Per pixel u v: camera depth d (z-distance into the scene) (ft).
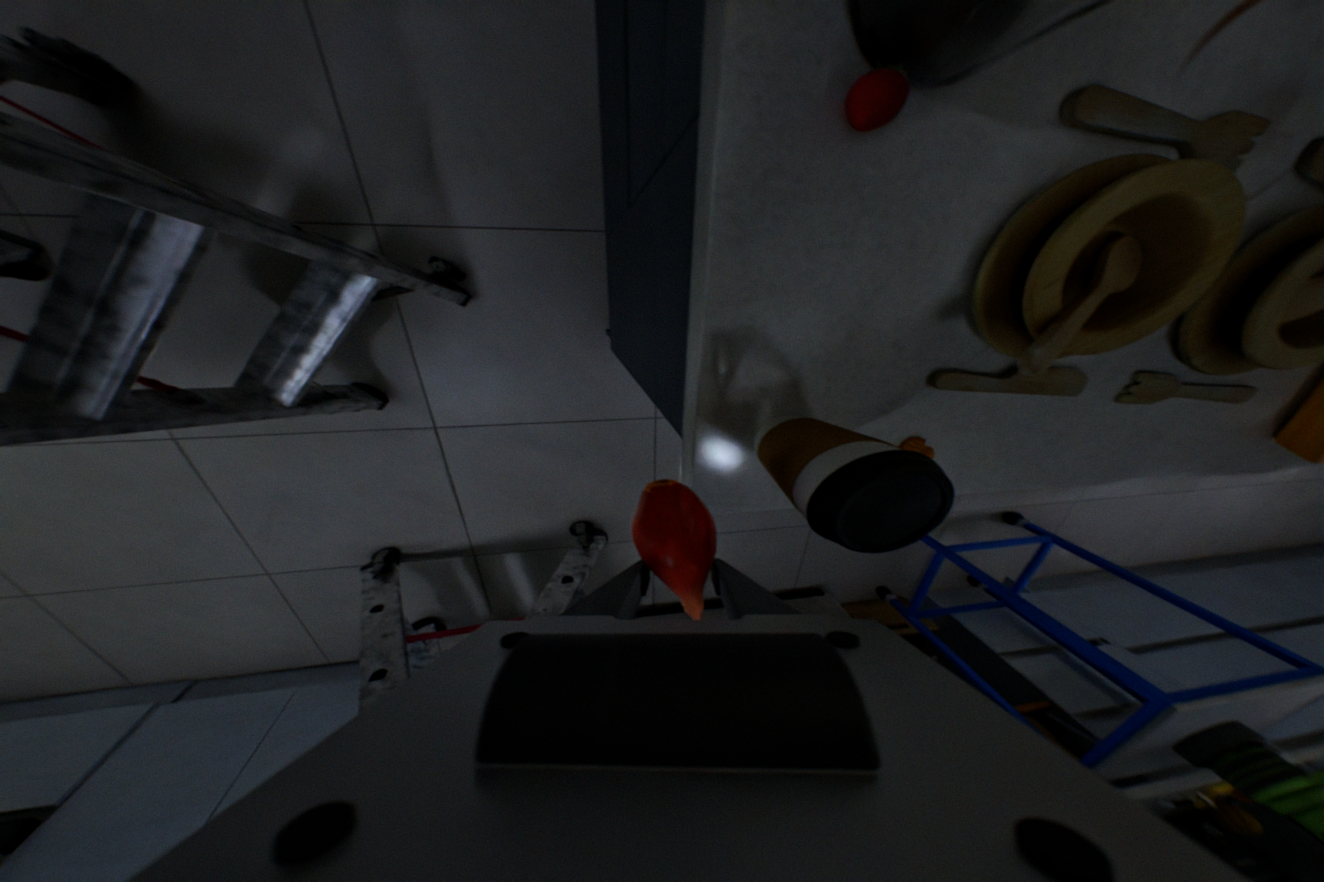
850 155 0.648
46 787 3.711
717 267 0.703
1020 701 4.967
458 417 3.760
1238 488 6.412
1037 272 0.690
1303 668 3.378
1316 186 0.806
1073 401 0.998
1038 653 5.365
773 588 5.822
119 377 1.706
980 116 0.649
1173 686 4.777
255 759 3.985
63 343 1.615
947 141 0.660
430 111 2.660
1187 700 3.118
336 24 2.400
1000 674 5.184
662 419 4.116
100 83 2.371
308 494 3.916
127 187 1.261
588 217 3.109
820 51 0.576
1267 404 1.120
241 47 2.387
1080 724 4.360
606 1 1.863
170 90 2.429
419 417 3.701
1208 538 7.055
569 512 4.533
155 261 1.529
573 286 3.343
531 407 3.825
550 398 3.809
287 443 3.630
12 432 1.555
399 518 4.218
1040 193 0.696
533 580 4.981
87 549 3.842
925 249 0.745
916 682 0.221
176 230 1.493
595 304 3.443
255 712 4.431
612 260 2.585
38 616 4.129
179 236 1.503
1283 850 4.139
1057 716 4.575
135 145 2.523
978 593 6.491
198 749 4.070
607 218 2.632
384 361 3.406
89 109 2.416
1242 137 0.713
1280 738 4.220
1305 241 0.829
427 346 3.400
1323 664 5.072
